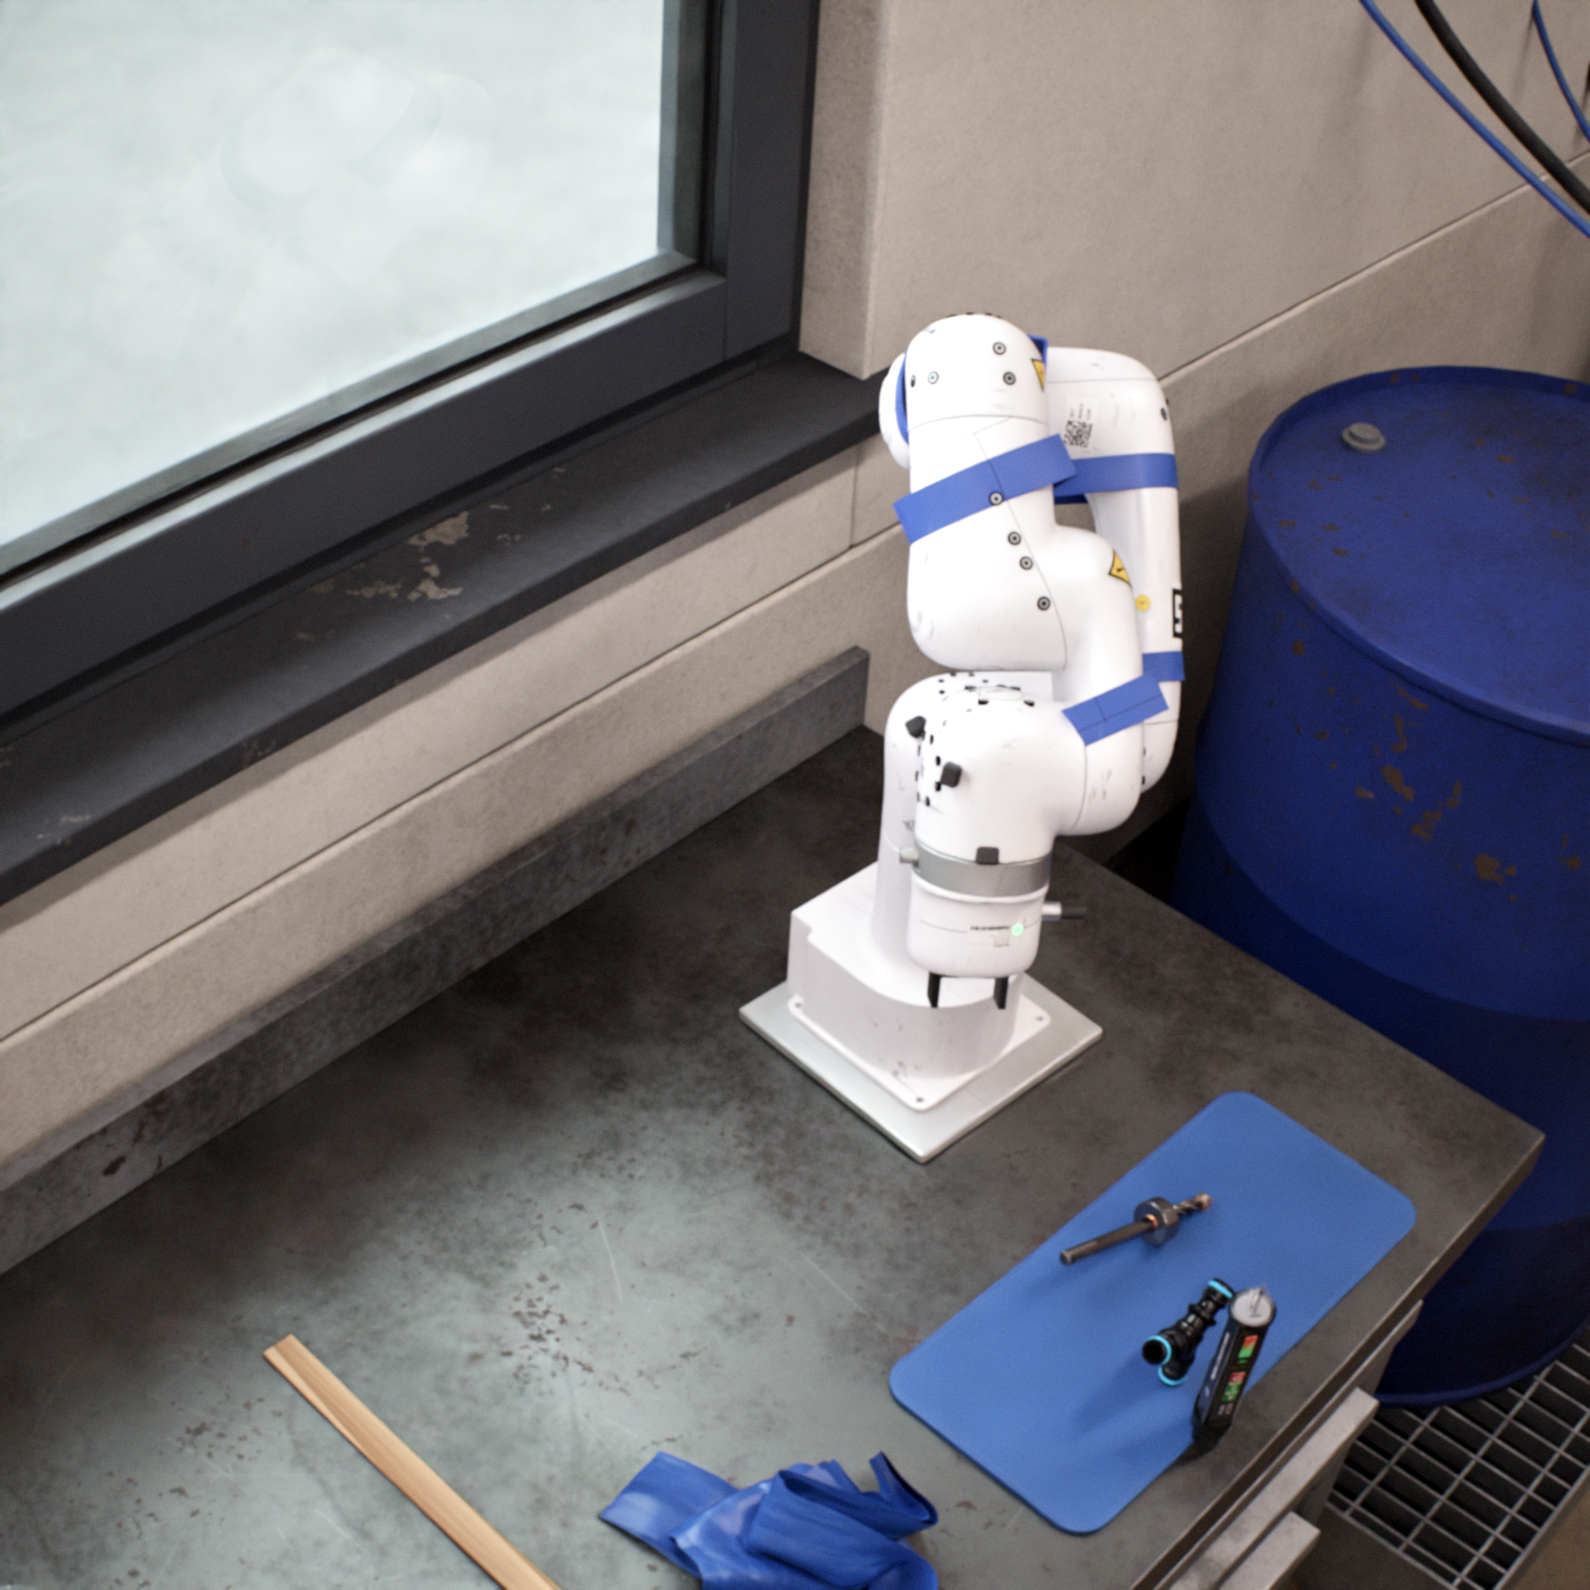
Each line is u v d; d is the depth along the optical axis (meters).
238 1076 1.390
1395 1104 1.480
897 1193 1.402
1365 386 2.011
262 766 1.311
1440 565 1.795
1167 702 1.327
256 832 1.335
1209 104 1.754
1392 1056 1.516
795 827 1.668
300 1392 1.255
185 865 1.300
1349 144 1.975
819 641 1.710
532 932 1.563
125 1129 1.329
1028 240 1.655
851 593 1.711
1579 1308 2.168
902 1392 1.279
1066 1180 1.417
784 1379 1.287
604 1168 1.405
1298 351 2.100
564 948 1.556
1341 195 2.012
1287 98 1.846
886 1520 1.164
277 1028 1.398
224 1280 1.314
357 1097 1.437
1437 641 1.709
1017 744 1.201
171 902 1.306
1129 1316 1.329
